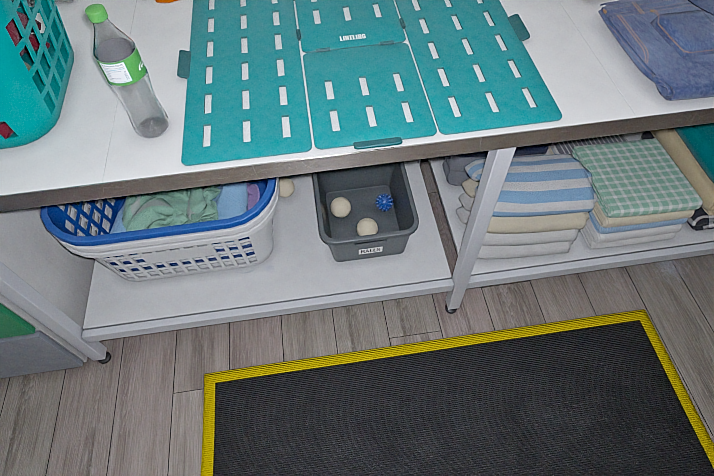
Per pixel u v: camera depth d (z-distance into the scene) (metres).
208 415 1.509
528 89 0.975
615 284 1.735
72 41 1.107
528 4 1.146
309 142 0.907
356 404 1.517
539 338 1.622
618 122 0.931
